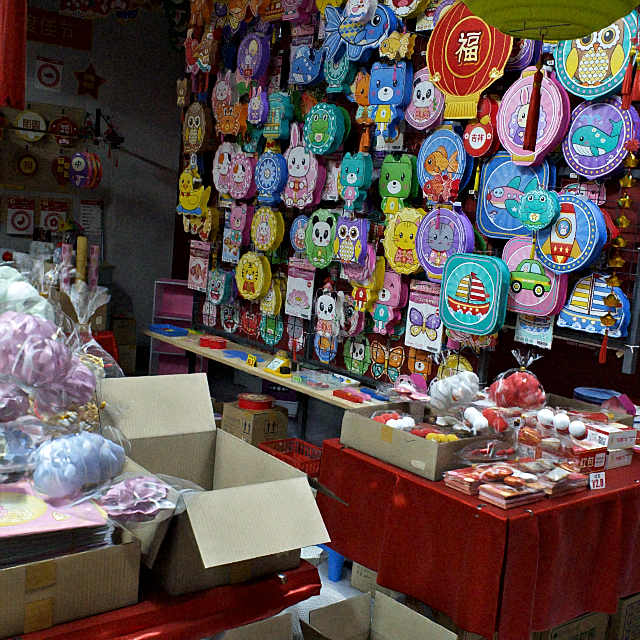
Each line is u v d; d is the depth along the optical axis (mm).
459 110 3041
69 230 6800
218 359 3994
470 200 3150
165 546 1595
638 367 4152
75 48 6735
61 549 1498
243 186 4045
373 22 3342
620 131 2650
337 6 3586
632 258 2699
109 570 1488
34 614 1408
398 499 2437
